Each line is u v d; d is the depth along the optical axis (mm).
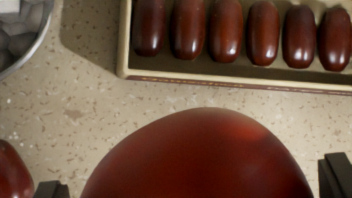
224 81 456
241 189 189
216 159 191
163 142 199
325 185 200
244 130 202
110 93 471
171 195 189
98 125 468
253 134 202
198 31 464
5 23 438
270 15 473
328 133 496
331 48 480
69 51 468
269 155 199
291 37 476
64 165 463
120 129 471
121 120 471
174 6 468
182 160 192
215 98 483
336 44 480
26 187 428
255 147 198
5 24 438
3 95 459
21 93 461
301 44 475
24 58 410
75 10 471
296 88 470
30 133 460
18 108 460
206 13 483
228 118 205
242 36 476
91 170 465
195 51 464
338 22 482
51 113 463
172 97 478
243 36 487
